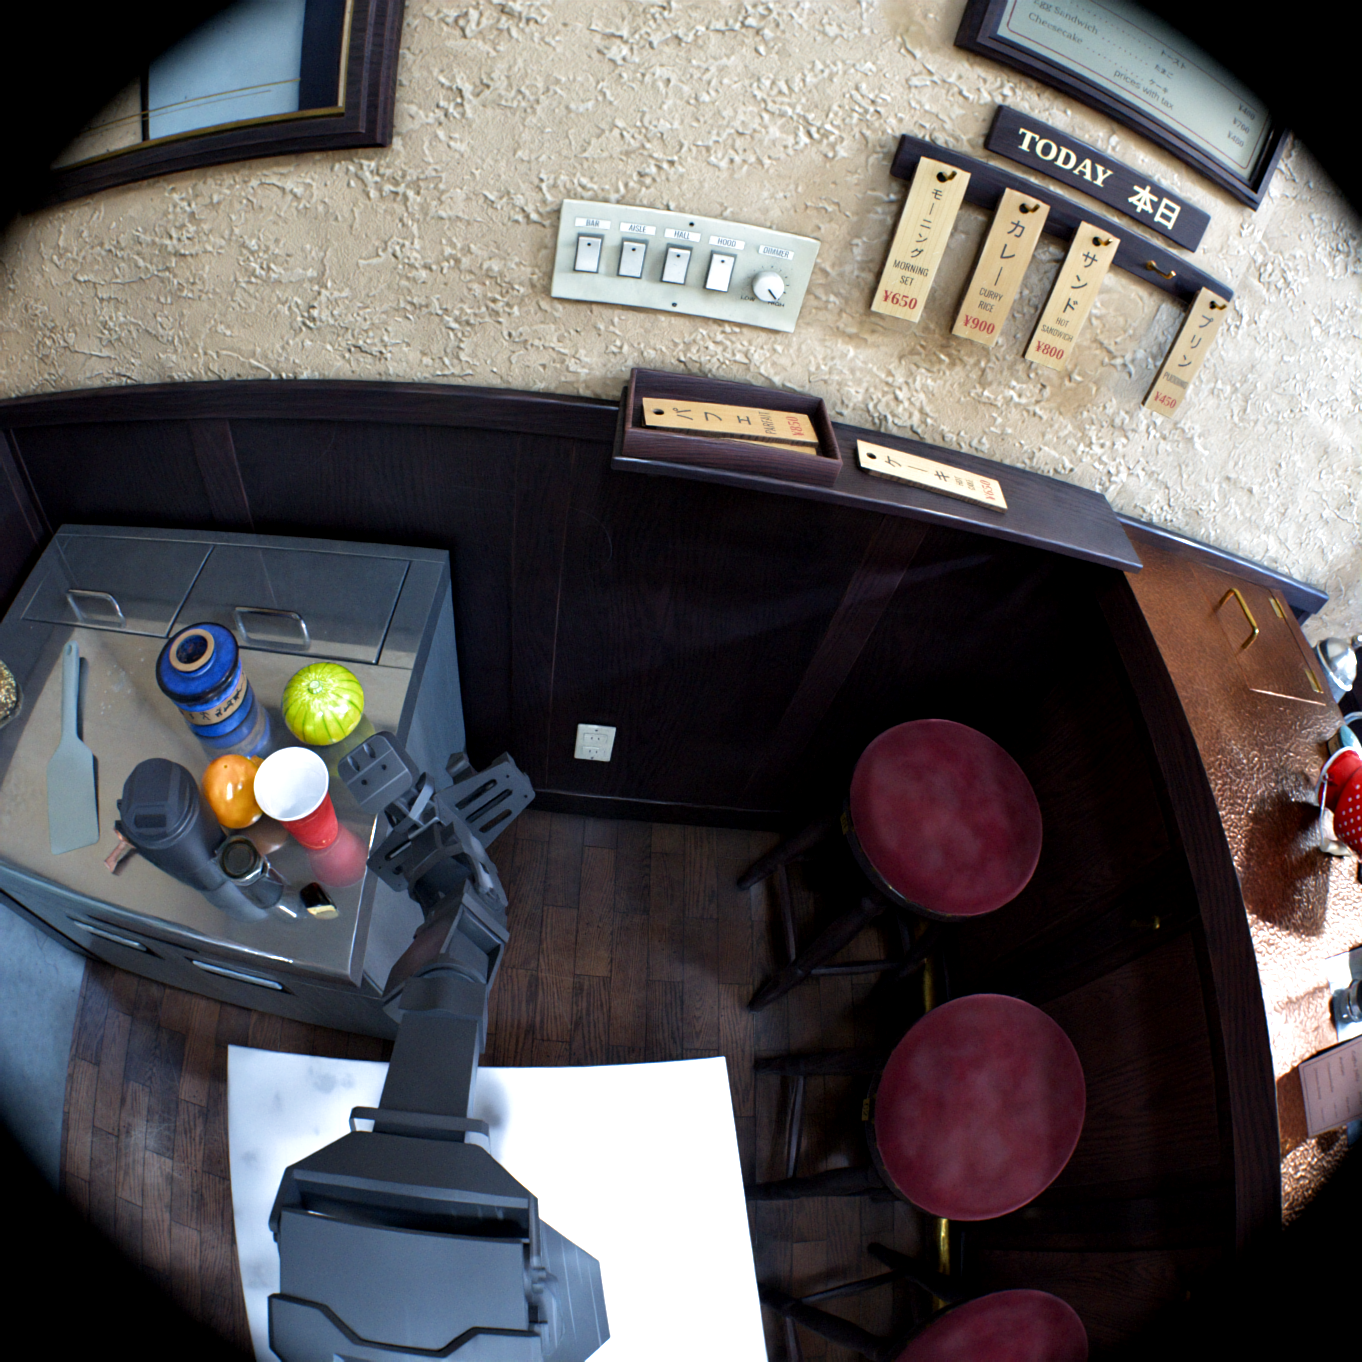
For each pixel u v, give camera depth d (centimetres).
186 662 70.2
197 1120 103.4
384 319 72.6
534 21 45.7
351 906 67.8
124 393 72.7
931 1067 77.7
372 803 49.2
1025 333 72.9
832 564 104.1
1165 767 77.1
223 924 62.8
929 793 101.8
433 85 50.3
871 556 102.2
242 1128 48.4
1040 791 124.3
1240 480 86.1
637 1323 45.1
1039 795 124.5
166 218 55.9
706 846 167.3
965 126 53.4
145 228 56.0
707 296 71.6
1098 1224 74.7
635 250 66.3
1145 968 86.9
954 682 126.2
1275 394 72.7
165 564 88.2
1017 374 77.6
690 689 128.3
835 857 144.9
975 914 95.4
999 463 88.1
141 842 52.7
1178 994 78.4
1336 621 109.5
